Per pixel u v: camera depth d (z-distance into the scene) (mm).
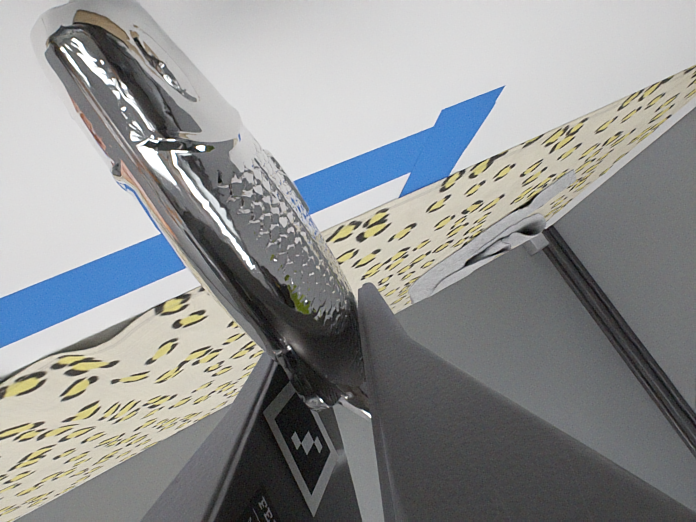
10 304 157
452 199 333
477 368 732
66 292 169
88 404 287
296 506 63
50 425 294
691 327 671
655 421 742
